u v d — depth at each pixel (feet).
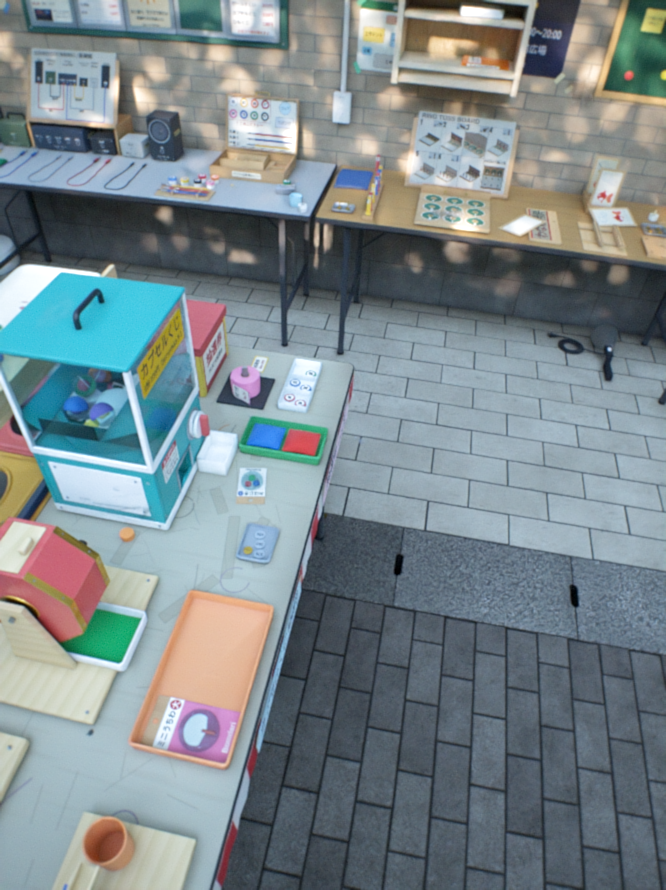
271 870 4.804
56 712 3.322
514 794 5.276
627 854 4.959
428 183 8.556
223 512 4.464
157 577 3.974
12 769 3.091
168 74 8.952
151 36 8.576
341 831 5.021
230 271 11.174
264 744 5.494
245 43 8.436
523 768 5.434
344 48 8.249
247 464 4.811
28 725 3.331
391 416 8.718
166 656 3.607
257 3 8.009
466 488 7.811
